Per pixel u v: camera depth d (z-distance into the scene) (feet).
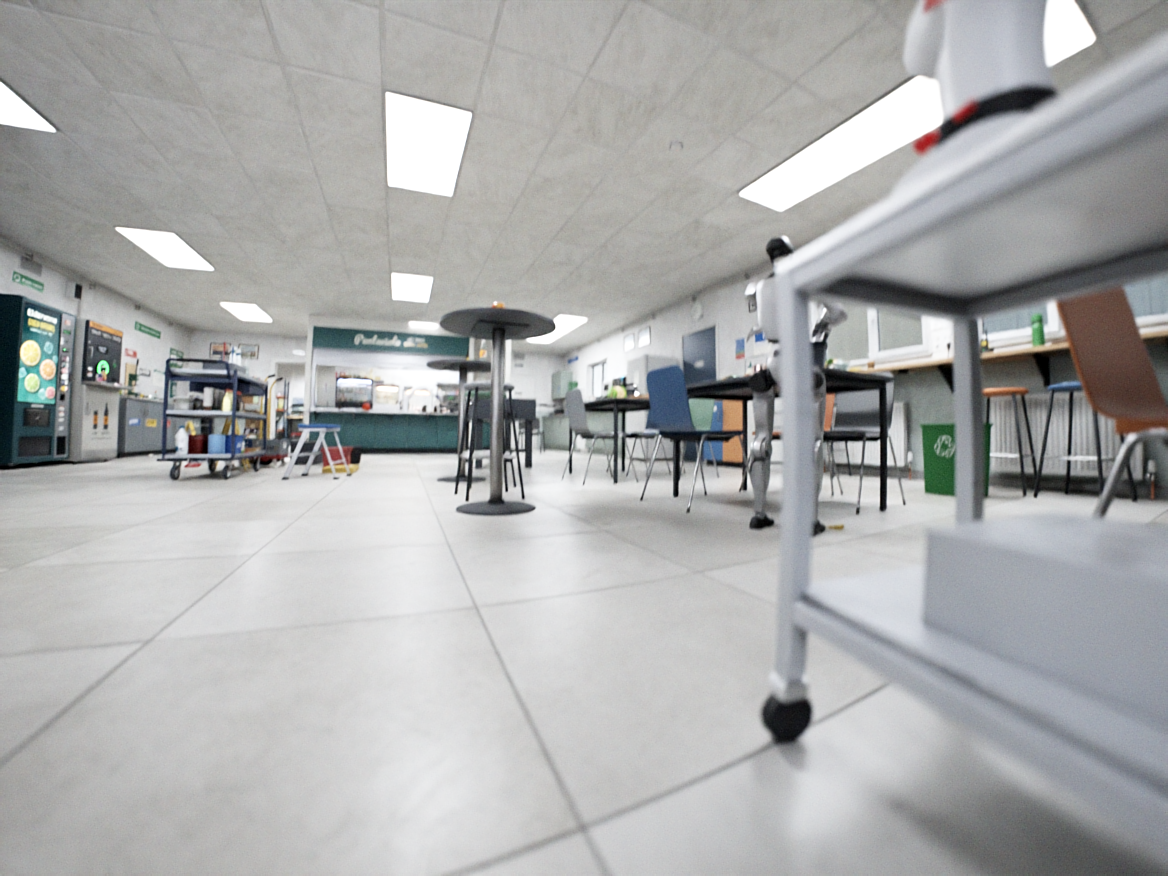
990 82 1.273
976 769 1.458
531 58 7.655
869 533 5.592
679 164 11.170
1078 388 7.571
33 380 12.194
